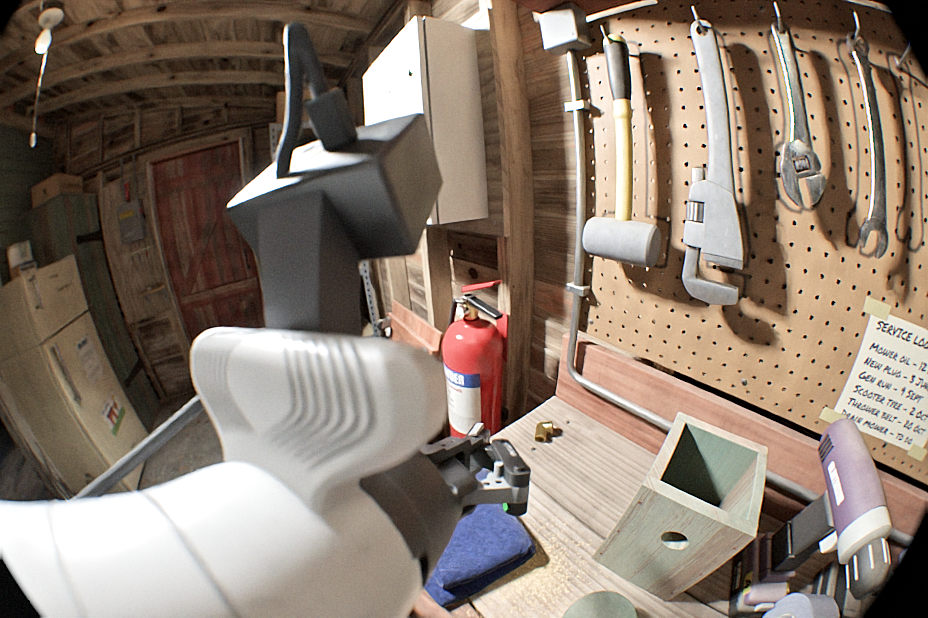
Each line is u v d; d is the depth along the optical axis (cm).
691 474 23.5
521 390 82.8
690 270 26.7
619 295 41.7
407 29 45.6
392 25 84.8
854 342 10.6
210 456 129.3
